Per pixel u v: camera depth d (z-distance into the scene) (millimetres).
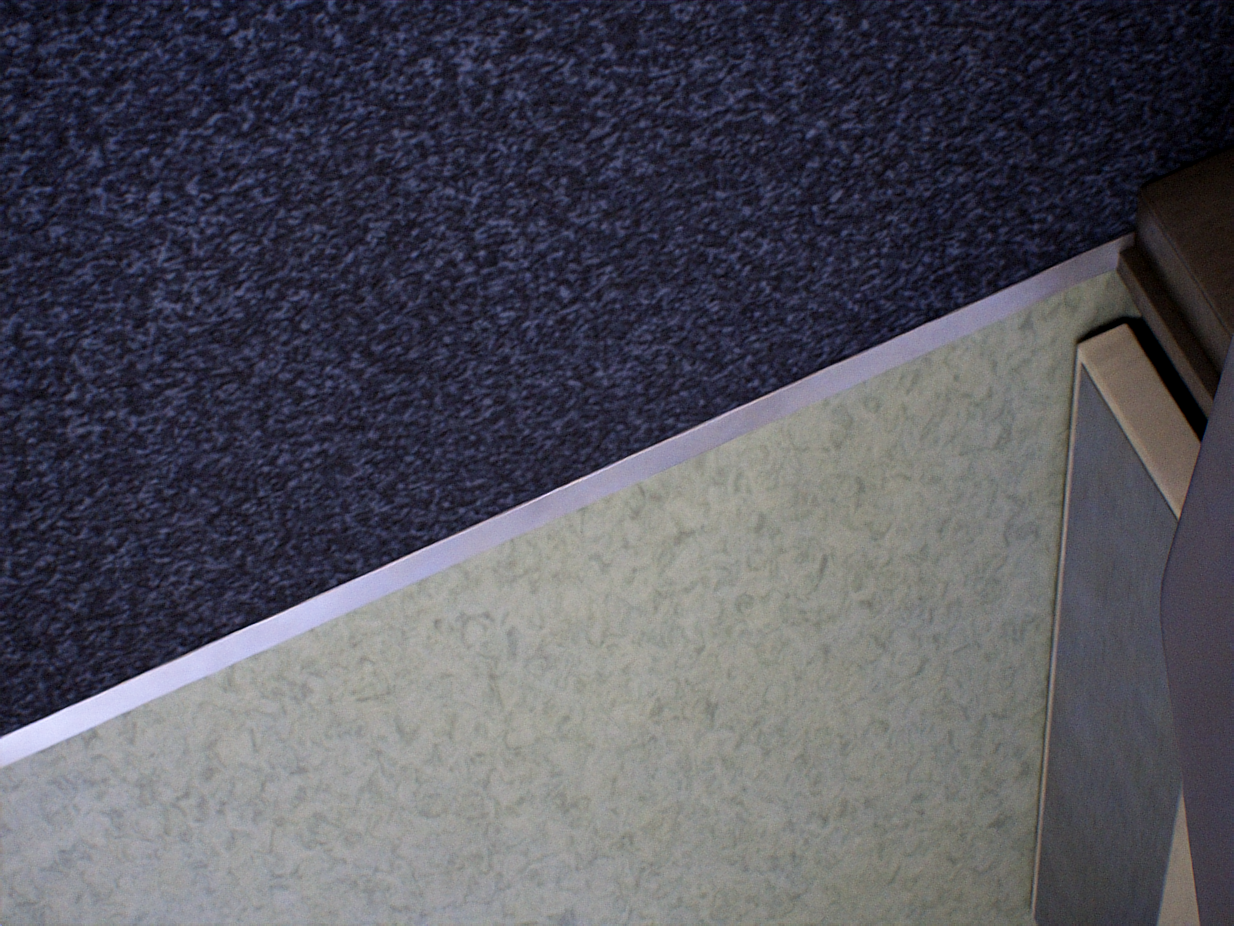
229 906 2512
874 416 2322
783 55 1922
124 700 2192
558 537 2269
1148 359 2334
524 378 2085
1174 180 2217
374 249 1904
